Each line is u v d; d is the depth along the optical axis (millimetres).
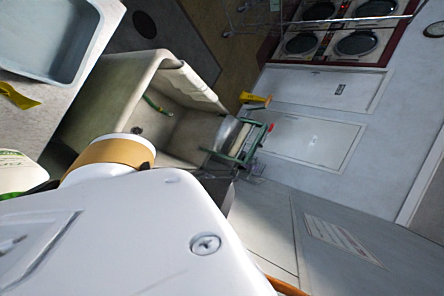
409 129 2107
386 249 798
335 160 2312
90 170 96
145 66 452
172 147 1062
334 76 2667
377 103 2288
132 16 1023
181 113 1065
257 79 3117
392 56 2369
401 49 2349
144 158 140
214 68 1912
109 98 487
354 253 612
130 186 52
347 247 652
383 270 548
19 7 232
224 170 1392
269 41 2821
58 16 264
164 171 66
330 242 650
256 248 441
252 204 866
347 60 2556
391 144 2137
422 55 2243
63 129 559
